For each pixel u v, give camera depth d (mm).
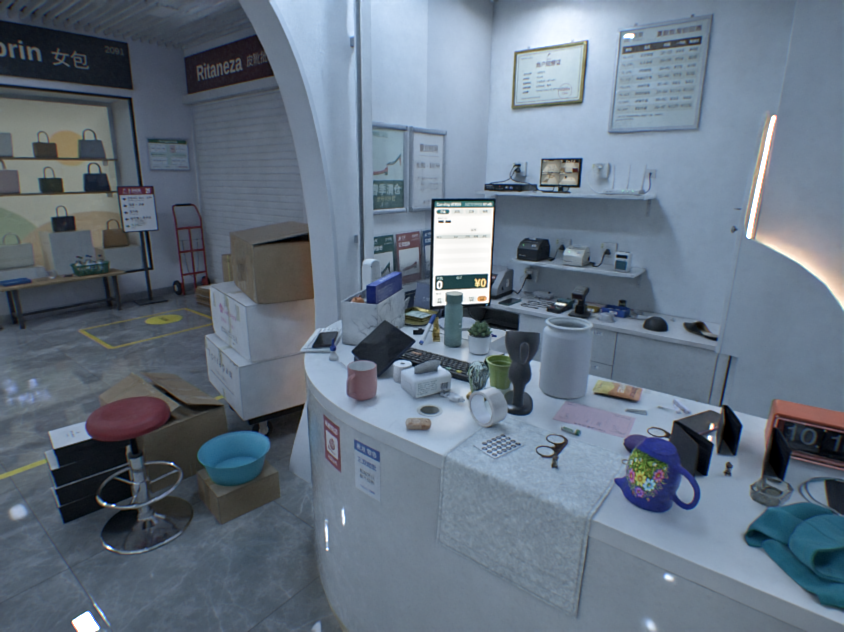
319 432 1503
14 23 4661
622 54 2594
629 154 2685
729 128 2367
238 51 5260
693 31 2369
